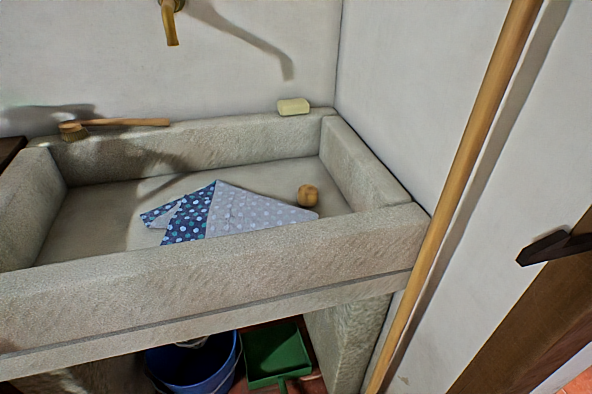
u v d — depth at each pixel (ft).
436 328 2.018
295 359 3.970
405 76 1.944
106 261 1.577
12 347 1.612
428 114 1.789
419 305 2.177
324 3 2.579
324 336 3.425
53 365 1.768
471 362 1.743
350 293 2.081
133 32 2.372
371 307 2.493
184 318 1.826
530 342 1.356
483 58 1.372
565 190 1.119
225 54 2.625
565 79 1.065
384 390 2.988
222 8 2.420
